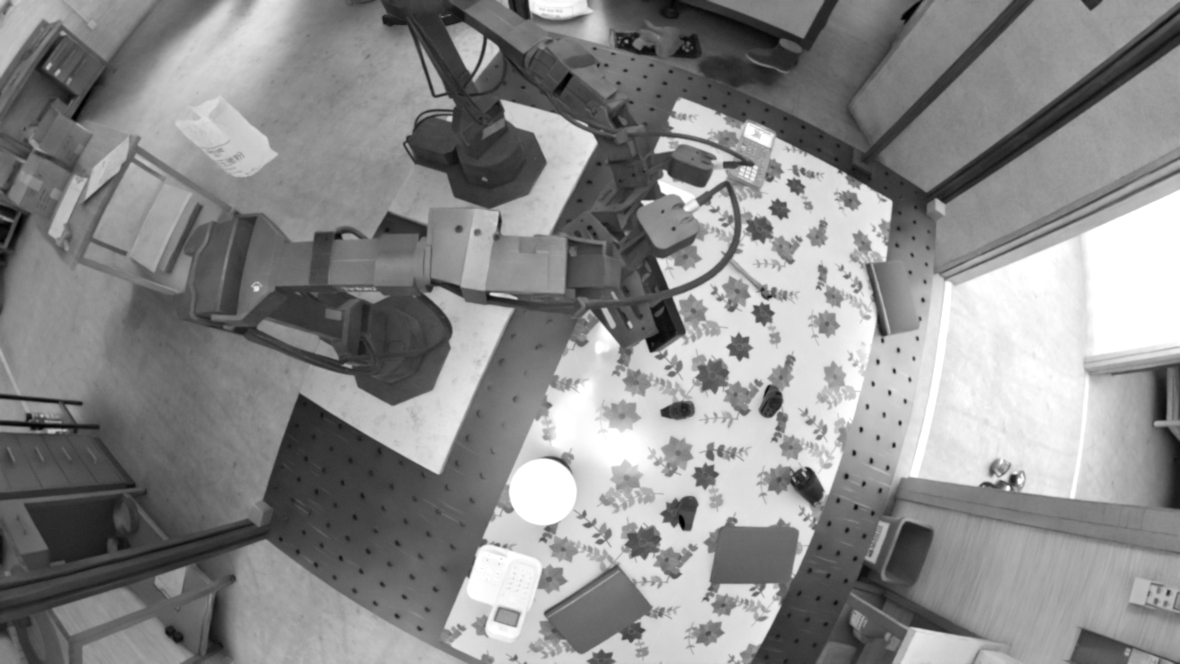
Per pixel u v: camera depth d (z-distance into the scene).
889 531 1.118
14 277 1.680
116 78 2.032
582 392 0.709
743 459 0.684
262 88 1.805
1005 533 0.788
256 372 1.494
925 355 1.473
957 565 0.916
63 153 0.833
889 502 1.367
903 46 1.185
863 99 1.563
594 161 0.789
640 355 0.719
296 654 1.270
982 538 0.867
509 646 0.628
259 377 1.490
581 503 0.676
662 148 0.794
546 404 0.706
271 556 1.352
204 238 0.270
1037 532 0.677
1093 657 0.345
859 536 0.651
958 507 1.017
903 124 0.624
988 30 0.351
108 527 1.210
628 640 0.629
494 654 0.625
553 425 0.700
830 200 0.774
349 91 1.754
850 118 1.695
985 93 0.928
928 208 0.766
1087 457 1.339
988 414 1.416
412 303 0.713
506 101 0.802
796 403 0.700
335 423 0.703
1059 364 1.447
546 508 0.507
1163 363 0.899
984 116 0.977
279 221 1.621
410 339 0.634
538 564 0.634
